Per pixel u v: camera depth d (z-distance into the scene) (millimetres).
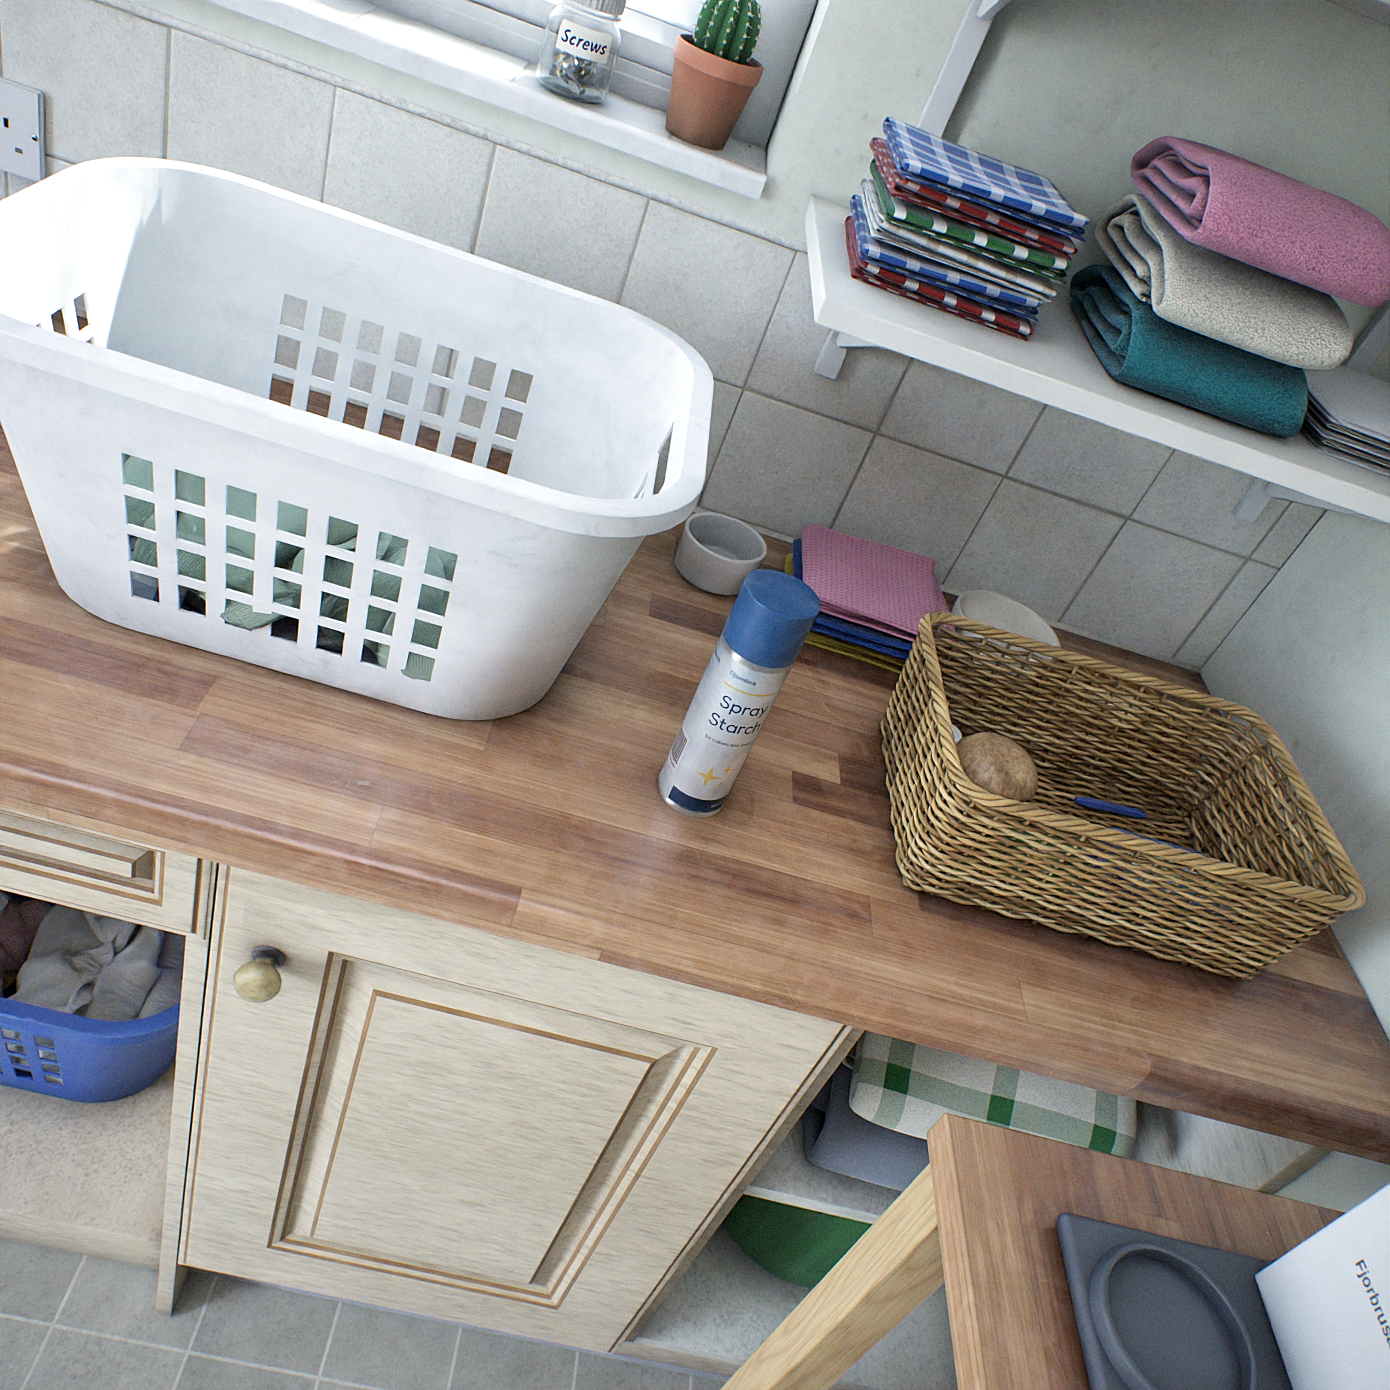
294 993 893
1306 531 1234
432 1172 1052
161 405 669
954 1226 701
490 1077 948
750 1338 1324
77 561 804
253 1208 1117
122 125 1060
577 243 1098
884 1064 1047
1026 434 1188
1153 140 946
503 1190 1064
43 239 798
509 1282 1201
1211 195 808
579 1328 1236
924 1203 783
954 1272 686
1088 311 969
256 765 786
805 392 1175
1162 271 872
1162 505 1227
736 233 1082
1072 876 951
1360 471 912
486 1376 1358
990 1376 629
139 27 1008
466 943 839
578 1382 1385
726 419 1200
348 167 1069
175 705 805
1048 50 970
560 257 1107
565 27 996
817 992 802
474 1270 1170
